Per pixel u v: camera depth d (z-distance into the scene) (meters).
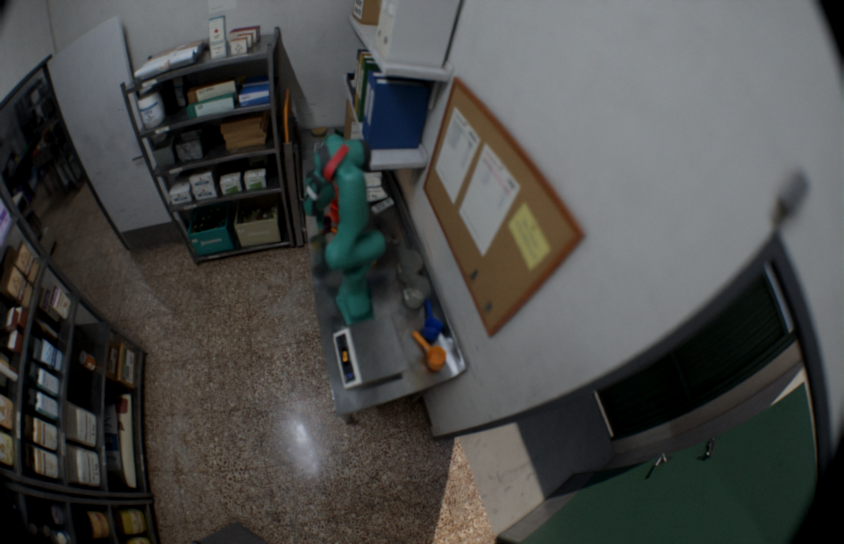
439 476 1.549
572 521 0.991
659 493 0.637
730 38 0.125
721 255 0.238
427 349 1.177
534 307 0.745
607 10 0.353
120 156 1.125
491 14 0.695
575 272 0.592
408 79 1.113
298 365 1.783
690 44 0.211
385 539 1.215
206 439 1.242
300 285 2.154
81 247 1.423
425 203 1.387
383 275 1.398
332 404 1.692
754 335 0.642
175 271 1.834
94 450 0.466
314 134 1.969
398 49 0.879
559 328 0.654
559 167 0.600
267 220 1.994
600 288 0.522
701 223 0.276
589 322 0.556
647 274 0.401
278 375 1.695
